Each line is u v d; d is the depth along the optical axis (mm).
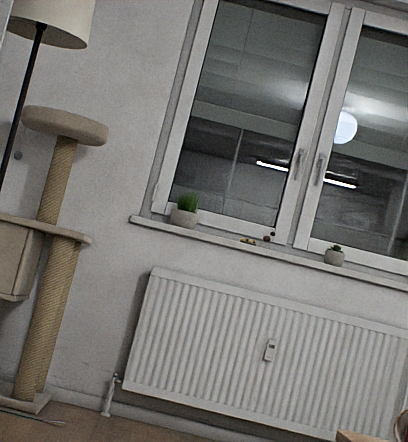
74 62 4607
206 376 4412
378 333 4451
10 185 4559
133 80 4613
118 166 4584
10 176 4561
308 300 4579
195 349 4415
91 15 3541
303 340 4440
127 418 4497
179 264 4566
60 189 4349
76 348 4523
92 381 4516
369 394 4436
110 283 4548
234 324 4432
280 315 4439
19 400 4001
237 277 4573
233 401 4409
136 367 4402
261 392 4413
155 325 4418
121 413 4500
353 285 4592
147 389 4393
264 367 4425
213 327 4423
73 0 3438
